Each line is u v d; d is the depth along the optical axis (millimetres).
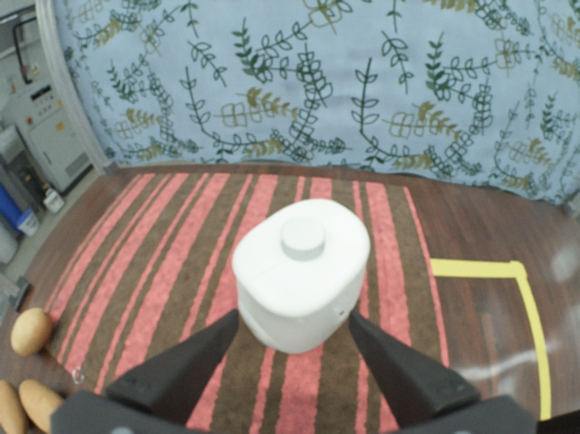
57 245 256
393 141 299
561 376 82
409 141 300
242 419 127
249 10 197
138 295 201
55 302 181
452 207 284
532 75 150
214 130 331
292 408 134
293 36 214
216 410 131
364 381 145
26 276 206
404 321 177
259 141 357
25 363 110
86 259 233
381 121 280
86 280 210
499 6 100
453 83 215
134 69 259
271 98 293
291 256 106
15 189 1363
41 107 1207
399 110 261
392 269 217
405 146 307
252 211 285
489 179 316
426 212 279
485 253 223
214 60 245
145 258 236
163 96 297
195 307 195
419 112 263
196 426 120
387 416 122
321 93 268
